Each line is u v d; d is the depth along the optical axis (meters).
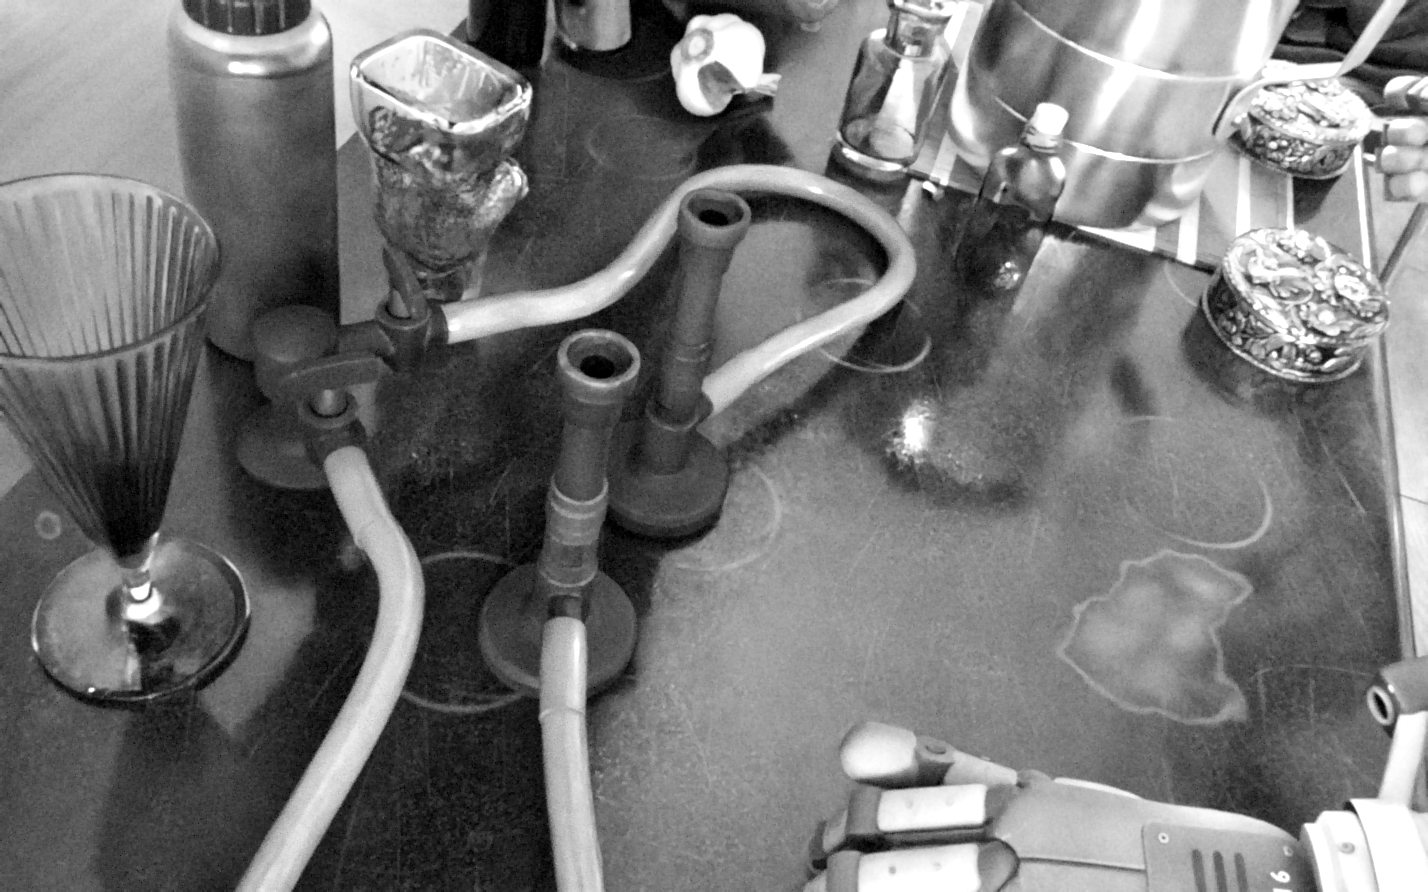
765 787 0.485
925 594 0.560
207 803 0.445
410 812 0.455
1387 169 0.724
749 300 0.672
